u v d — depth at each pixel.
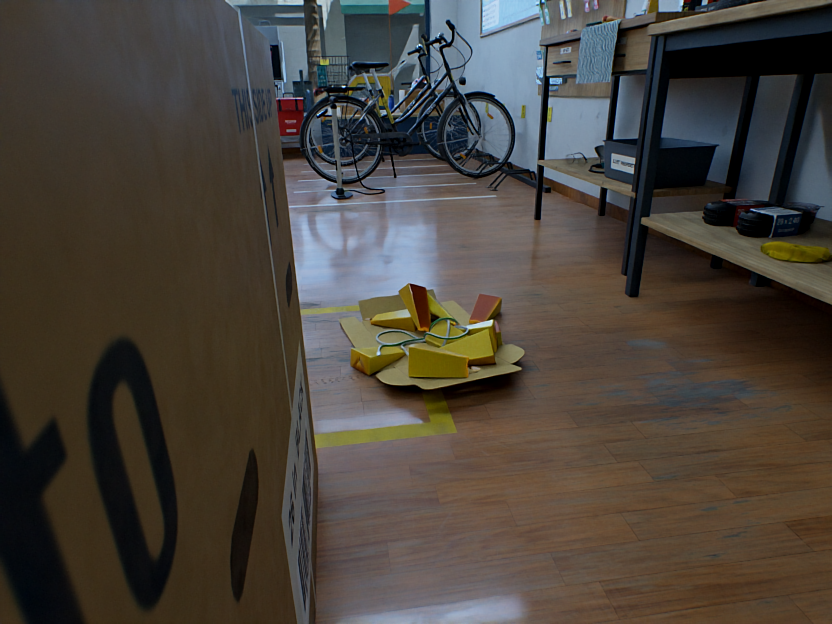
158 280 0.222
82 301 0.156
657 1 2.102
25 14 0.139
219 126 0.374
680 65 1.642
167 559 0.207
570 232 2.753
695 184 2.059
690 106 2.329
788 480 1.022
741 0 1.354
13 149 0.128
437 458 1.105
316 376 1.435
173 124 0.263
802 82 1.708
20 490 0.120
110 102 0.188
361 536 0.919
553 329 1.672
